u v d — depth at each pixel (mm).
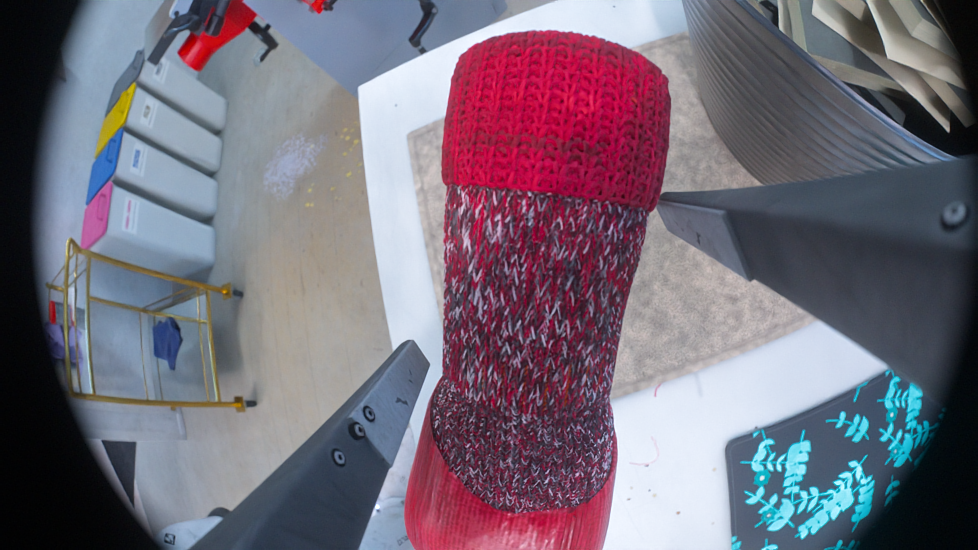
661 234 368
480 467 99
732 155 365
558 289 87
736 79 231
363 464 69
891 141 134
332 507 54
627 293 96
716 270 345
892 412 245
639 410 337
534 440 93
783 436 284
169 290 1638
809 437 274
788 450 278
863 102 133
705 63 278
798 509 254
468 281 92
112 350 1176
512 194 89
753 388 311
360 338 1262
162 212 1311
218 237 1597
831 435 266
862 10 161
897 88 200
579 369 90
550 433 93
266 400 1314
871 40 190
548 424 93
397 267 440
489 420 95
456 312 96
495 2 1369
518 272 87
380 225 459
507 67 92
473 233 92
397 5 1111
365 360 1238
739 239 65
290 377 1305
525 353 87
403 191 461
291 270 1412
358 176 1419
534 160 87
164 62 1381
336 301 1321
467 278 93
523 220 87
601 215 87
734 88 246
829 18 193
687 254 356
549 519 94
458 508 100
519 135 88
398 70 512
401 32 1191
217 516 295
